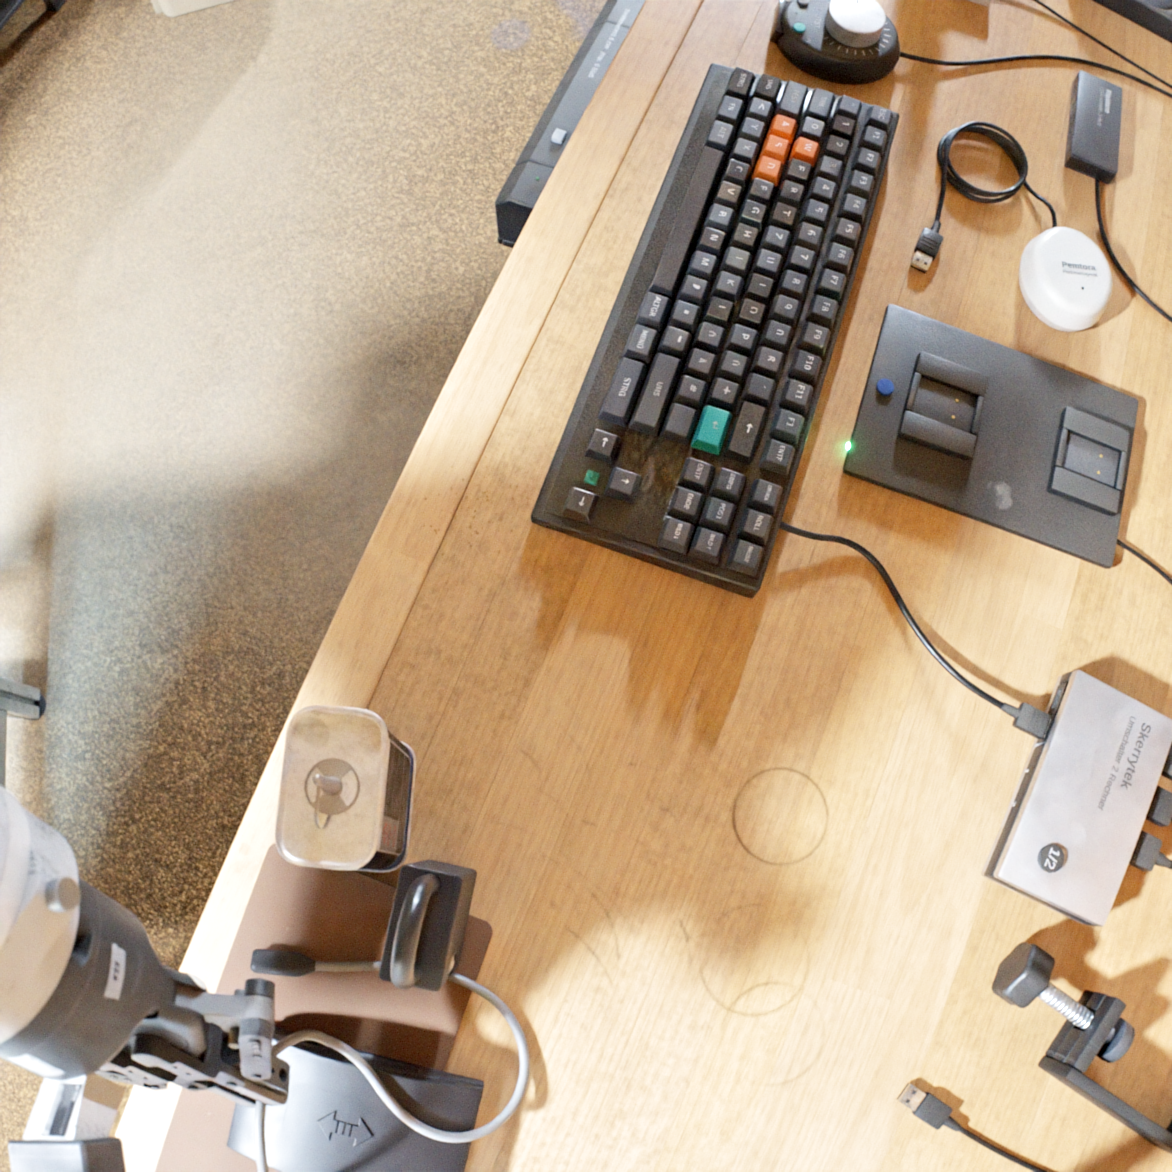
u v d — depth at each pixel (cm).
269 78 154.7
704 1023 53.6
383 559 59.4
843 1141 52.0
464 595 59.0
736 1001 53.9
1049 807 53.9
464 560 59.5
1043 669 58.9
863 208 62.1
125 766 127.7
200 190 149.0
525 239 64.8
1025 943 53.2
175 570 134.3
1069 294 61.8
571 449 59.9
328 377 141.7
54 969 29.6
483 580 59.2
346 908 54.2
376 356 142.7
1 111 153.0
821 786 56.9
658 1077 52.8
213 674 131.1
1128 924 55.3
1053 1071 51.0
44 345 142.0
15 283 144.6
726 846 56.0
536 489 60.7
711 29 69.8
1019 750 57.7
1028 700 58.4
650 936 54.7
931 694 58.4
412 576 59.2
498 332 63.1
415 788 56.3
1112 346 64.5
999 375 62.5
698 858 55.8
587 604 59.1
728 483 57.4
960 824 56.6
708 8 70.3
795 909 55.2
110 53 156.1
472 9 159.1
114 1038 32.8
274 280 145.3
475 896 54.9
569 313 63.6
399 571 59.2
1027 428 61.6
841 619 59.3
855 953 54.7
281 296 144.7
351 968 52.6
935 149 67.8
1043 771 54.4
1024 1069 53.1
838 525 60.7
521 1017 53.4
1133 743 54.9
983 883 55.8
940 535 60.8
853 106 64.3
